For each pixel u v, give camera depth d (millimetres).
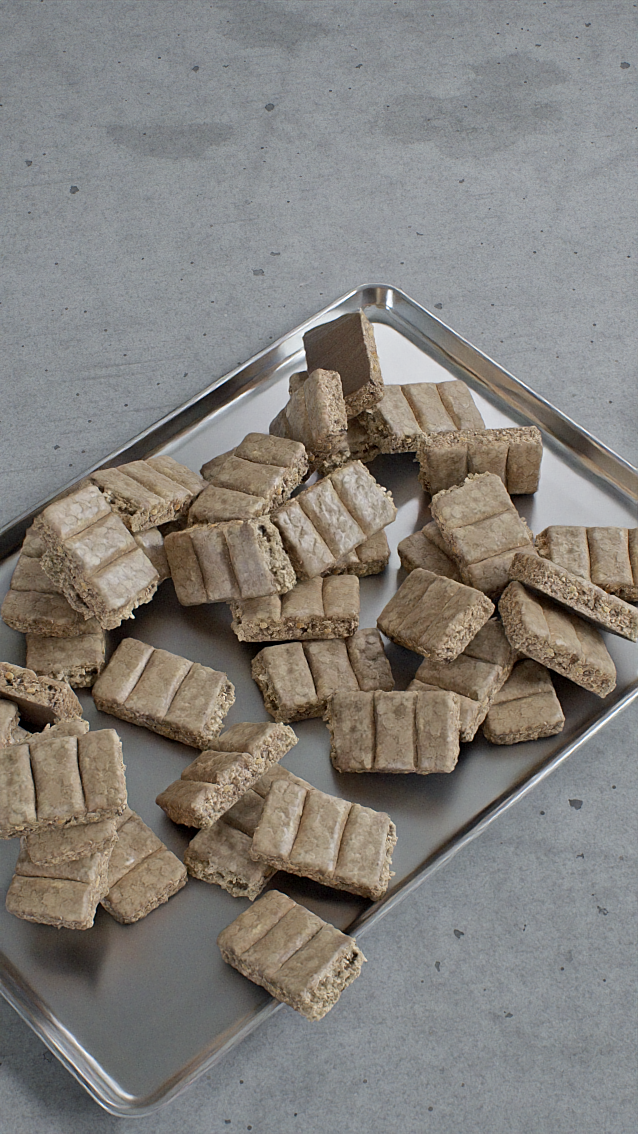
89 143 1507
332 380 1255
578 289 1409
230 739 1155
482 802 1158
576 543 1246
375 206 1462
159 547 1230
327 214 1458
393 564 1263
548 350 1374
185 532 1211
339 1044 1069
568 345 1377
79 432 1333
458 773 1170
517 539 1226
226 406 1341
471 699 1159
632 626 1190
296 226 1450
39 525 1172
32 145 1506
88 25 1592
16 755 1063
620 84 1543
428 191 1472
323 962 1048
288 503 1221
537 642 1155
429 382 1320
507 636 1157
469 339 1381
